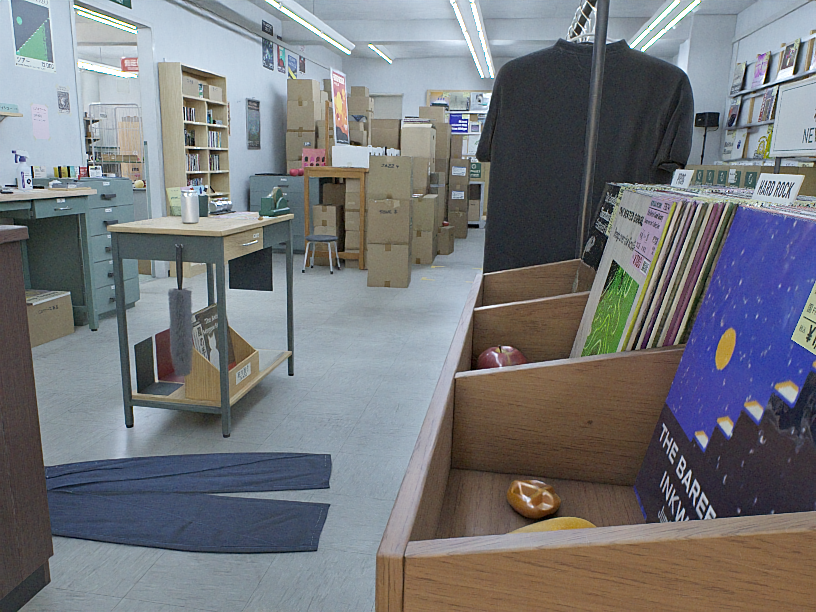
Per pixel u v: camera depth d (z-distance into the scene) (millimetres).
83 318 4067
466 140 10858
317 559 1777
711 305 630
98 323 3996
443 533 619
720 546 360
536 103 1531
